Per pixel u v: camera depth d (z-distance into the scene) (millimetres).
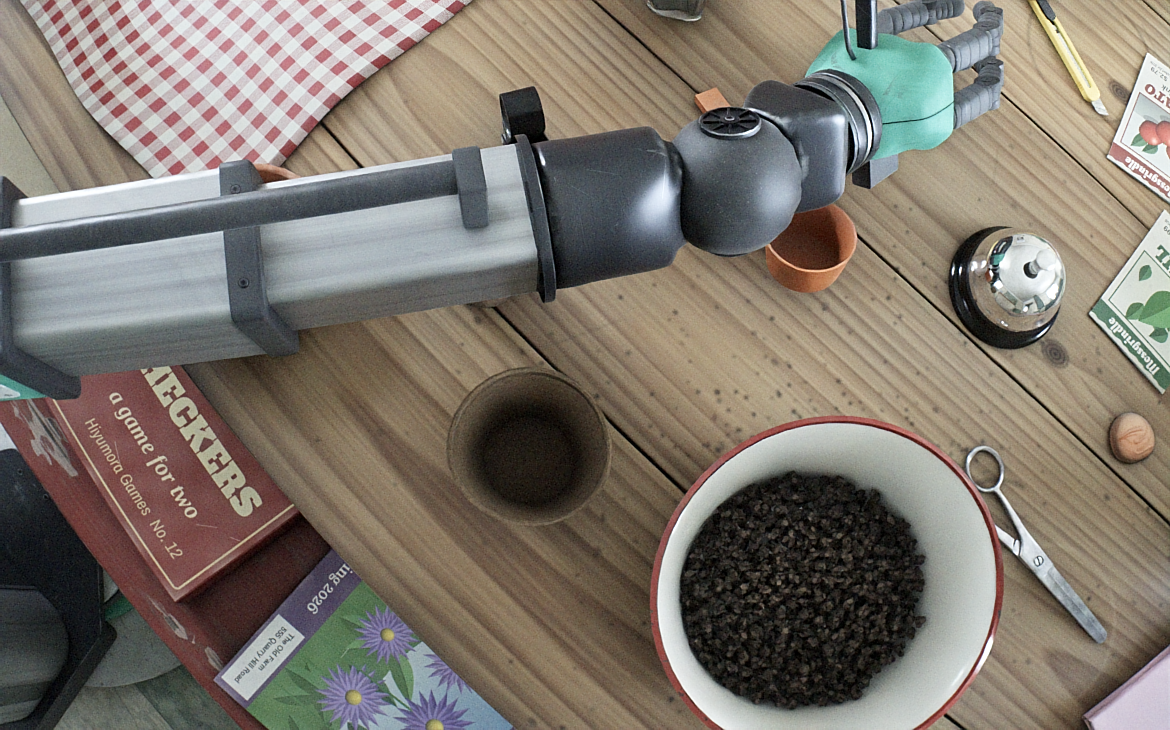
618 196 452
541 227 438
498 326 564
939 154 646
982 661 419
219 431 754
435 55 643
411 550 497
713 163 466
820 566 489
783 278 570
